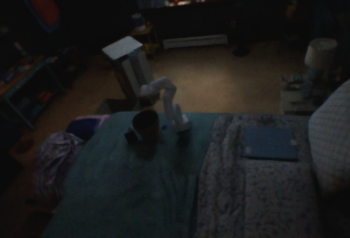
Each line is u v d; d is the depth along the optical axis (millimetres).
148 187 1846
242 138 1950
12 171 3088
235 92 3373
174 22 4298
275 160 1737
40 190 2057
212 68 3910
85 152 2259
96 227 1715
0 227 2689
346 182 1310
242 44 3897
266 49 3943
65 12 4711
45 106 4230
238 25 3694
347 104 1441
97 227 1714
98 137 2373
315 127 1640
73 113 3892
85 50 5278
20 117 3594
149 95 1933
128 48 3125
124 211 1753
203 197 1658
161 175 1876
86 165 2150
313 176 1515
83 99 4117
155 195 1770
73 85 4530
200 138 2058
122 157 2120
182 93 3627
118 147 2217
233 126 2018
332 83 2211
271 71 3519
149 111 2173
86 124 2577
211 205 1591
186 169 1885
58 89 4550
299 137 1829
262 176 1525
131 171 1989
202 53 4307
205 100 3396
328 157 1425
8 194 2991
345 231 1358
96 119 2624
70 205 1893
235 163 1786
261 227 1327
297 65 3483
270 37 4056
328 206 1451
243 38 3835
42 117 4009
